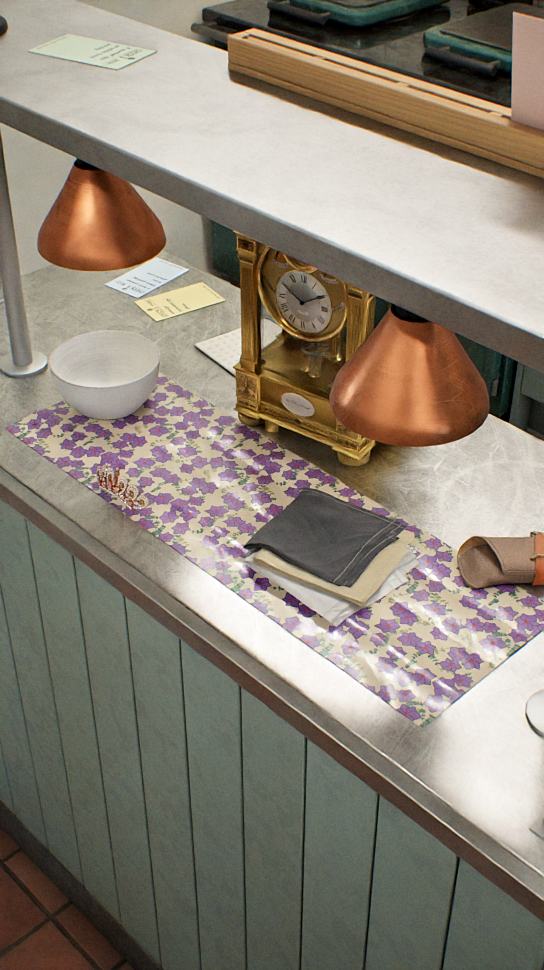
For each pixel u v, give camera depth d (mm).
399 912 1233
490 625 1299
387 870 1214
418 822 1125
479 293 879
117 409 1588
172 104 1198
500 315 854
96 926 2012
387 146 1110
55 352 1627
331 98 1193
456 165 1074
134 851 1730
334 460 1548
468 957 1170
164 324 1832
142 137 1126
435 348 1090
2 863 2121
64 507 1467
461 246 942
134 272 1968
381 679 1237
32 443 1575
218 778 1415
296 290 1455
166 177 1068
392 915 1246
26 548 1544
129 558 1391
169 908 1725
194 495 1485
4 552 1606
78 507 1467
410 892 1199
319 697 1217
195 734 1410
